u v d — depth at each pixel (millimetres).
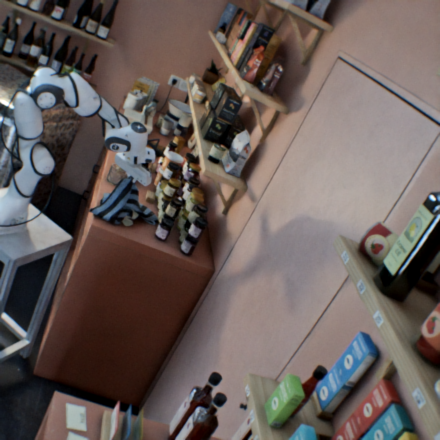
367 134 1574
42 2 3835
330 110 1892
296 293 1663
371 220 1399
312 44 2260
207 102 3414
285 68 2561
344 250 1048
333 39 2089
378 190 1415
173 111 3995
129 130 2207
